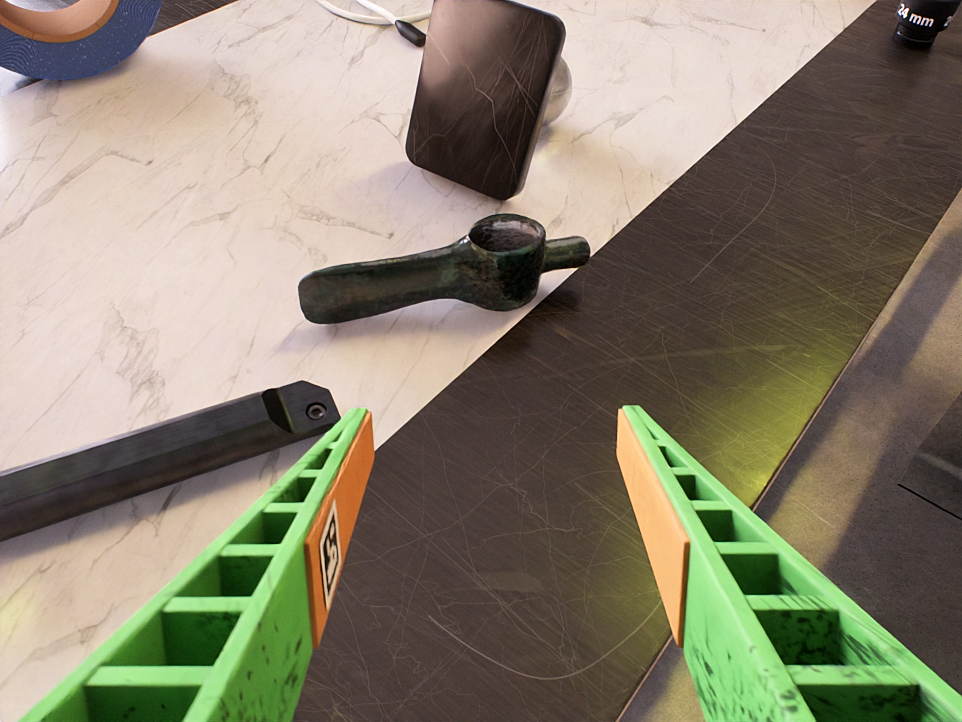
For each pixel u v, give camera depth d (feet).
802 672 0.302
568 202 1.540
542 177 1.588
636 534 1.068
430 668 0.937
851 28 2.094
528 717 0.906
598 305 1.356
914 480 1.714
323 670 0.929
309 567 0.419
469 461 1.132
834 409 3.739
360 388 1.209
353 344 1.267
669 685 2.850
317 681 0.920
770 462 1.158
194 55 1.819
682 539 0.416
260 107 1.695
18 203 1.446
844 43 2.036
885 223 1.548
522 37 1.375
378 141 1.638
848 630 0.337
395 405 1.192
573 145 1.668
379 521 1.062
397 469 1.117
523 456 1.143
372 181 1.548
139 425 1.142
